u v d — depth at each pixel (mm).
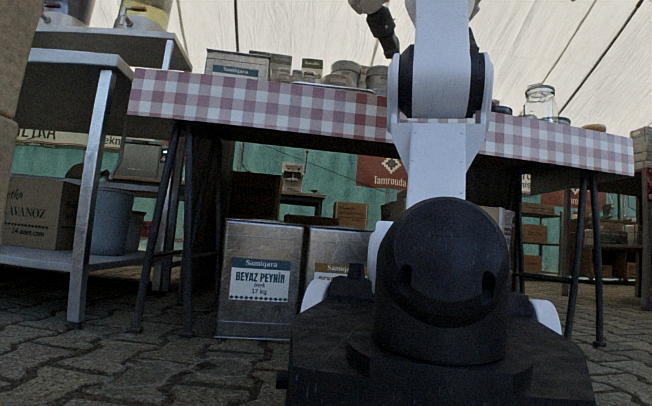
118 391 601
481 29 3537
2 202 162
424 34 679
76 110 1373
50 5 1324
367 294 836
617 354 1066
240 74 1333
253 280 1050
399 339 361
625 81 3953
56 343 786
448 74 639
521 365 346
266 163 4757
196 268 1748
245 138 1534
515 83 4046
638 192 2847
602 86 4062
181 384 678
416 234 360
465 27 667
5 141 161
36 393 530
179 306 1393
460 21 673
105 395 580
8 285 1333
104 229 1261
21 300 1132
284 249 1075
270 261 1064
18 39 163
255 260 1056
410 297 347
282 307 1060
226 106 999
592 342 1227
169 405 586
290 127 1019
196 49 3744
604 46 3657
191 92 989
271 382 734
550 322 736
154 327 1053
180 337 985
